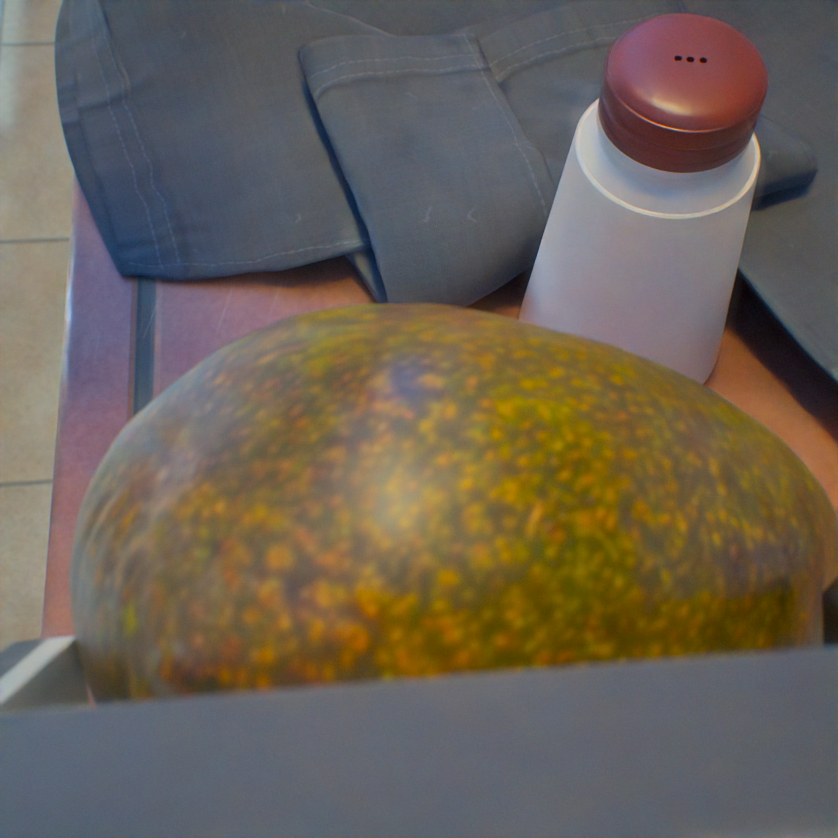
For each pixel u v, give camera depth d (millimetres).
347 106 396
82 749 77
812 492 155
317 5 451
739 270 374
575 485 122
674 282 328
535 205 372
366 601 115
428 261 371
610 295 335
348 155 390
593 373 134
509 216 372
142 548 125
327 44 406
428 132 389
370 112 394
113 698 127
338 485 119
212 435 129
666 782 67
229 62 420
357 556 116
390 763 71
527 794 67
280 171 406
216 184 409
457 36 417
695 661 82
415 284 370
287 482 120
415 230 373
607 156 314
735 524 133
